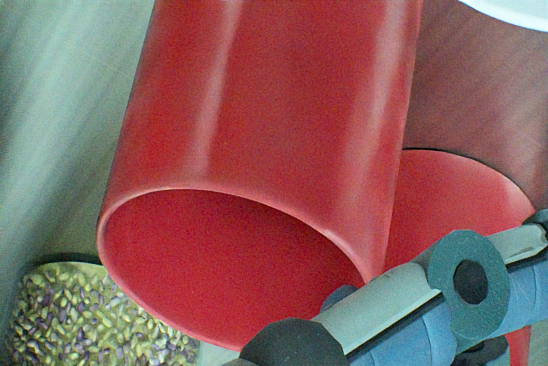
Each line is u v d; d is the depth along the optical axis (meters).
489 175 0.474
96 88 0.493
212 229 0.411
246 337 0.398
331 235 0.336
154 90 0.355
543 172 0.473
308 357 0.211
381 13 0.370
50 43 0.478
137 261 0.389
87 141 0.522
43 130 0.523
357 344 0.217
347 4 0.362
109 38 0.468
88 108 0.504
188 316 0.397
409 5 0.385
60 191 0.556
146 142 0.346
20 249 0.605
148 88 0.359
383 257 0.361
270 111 0.340
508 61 0.431
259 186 0.331
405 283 0.225
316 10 0.357
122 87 0.489
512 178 0.480
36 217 0.578
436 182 0.469
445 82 0.447
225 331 0.399
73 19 0.464
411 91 0.454
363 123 0.354
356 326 0.218
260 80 0.344
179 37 0.359
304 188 0.335
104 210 0.352
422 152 0.476
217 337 0.397
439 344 0.223
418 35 0.431
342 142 0.347
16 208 0.576
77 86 0.495
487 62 0.434
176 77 0.352
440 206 0.465
